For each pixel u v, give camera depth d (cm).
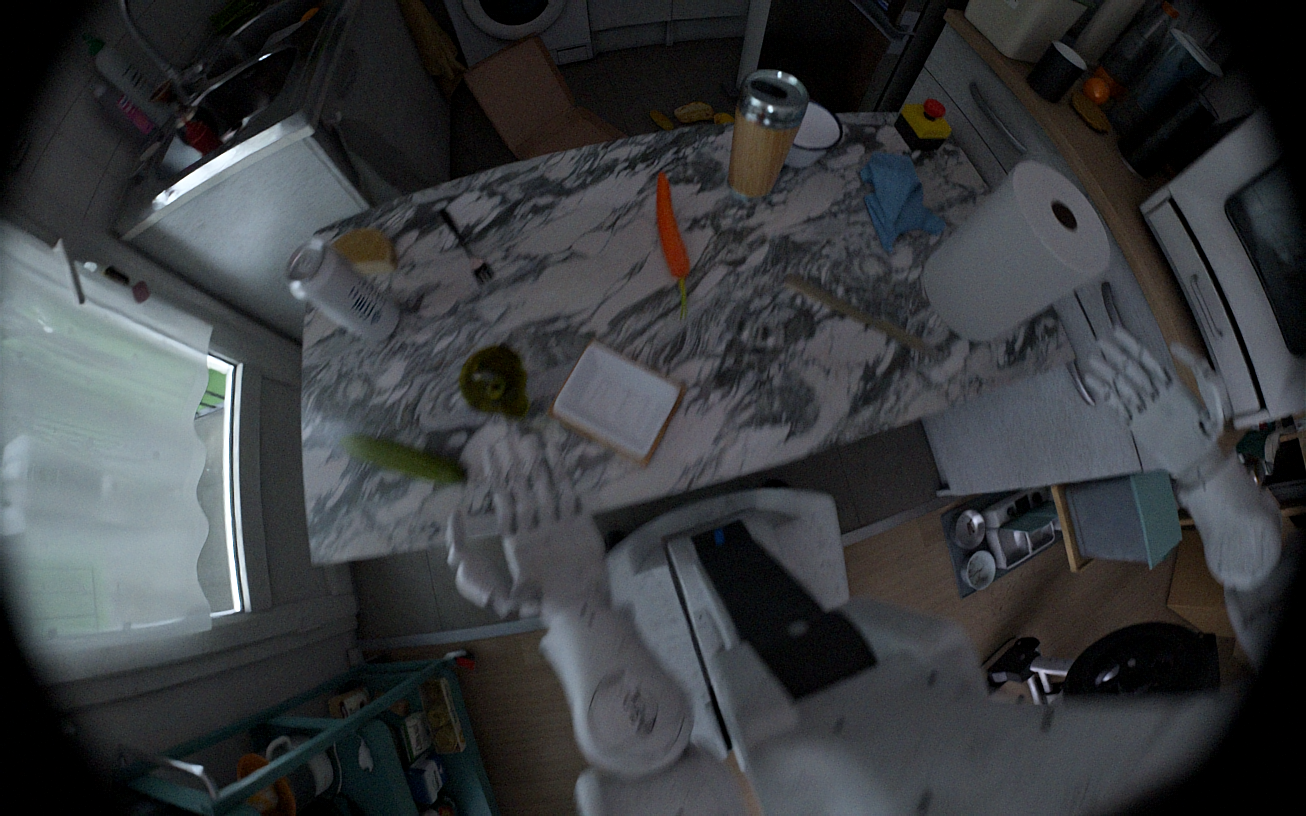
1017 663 88.5
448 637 110.4
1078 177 50.9
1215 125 37.7
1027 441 79.3
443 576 116.0
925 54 76.7
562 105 162.3
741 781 97.3
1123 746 7.8
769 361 51.2
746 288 54.0
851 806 16.9
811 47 101.1
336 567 108.4
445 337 52.7
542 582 31.0
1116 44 55.6
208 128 56.1
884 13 74.0
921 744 16.0
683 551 76.9
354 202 78.0
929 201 58.7
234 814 26.9
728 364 51.0
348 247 54.0
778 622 45.7
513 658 109.3
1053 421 71.0
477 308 53.8
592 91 171.6
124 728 31.8
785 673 35.2
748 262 55.1
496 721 103.4
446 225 57.5
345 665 99.3
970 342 51.7
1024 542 108.8
